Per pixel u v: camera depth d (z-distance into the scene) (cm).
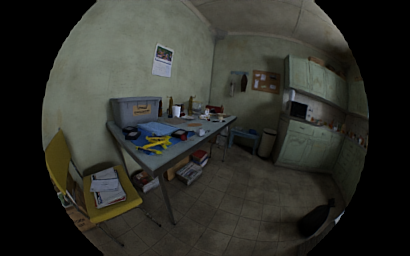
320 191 55.0
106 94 56.8
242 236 43.1
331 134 75.4
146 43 73.5
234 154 181.3
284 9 42.9
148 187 80.9
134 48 64.7
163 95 119.8
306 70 101.2
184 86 152.0
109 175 39.2
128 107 50.5
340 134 59.5
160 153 33.1
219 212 70.4
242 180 114.8
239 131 191.9
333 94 73.4
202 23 137.9
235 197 88.3
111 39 38.4
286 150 127.7
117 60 55.0
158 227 46.5
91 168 45.5
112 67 53.5
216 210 72.7
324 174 82.8
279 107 169.6
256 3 59.8
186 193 90.5
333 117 95.4
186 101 165.7
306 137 106.7
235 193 94.0
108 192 28.1
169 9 69.1
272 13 68.0
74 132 30.8
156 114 74.1
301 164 114.1
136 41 62.5
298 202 59.9
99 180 31.2
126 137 38.3
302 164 113.0
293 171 120.3
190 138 51.7
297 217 41.2
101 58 39.6
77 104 31.5
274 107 175.0
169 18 78.7
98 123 54.3
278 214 56.0
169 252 26.0
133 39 58.5
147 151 32.6
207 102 236.6
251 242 35.1
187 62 142.1
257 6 66.3
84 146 40.9
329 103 94.3
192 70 158.9
